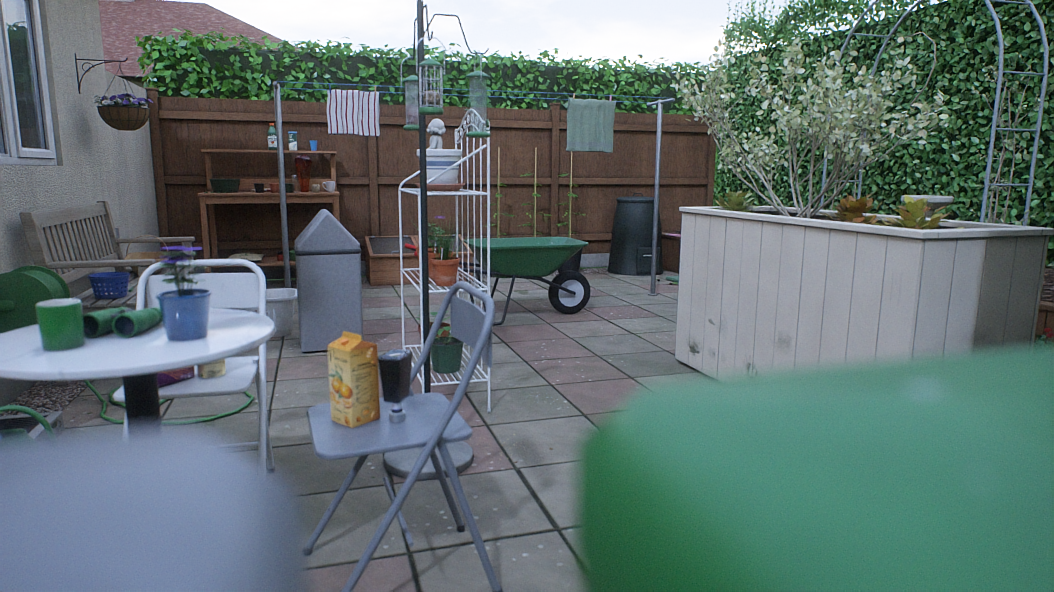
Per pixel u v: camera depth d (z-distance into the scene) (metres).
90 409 3.122
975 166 4.894
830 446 0.185
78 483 0.160
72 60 4.298
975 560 0.134
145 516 0.151
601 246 7.837
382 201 7.027
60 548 0.134
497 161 7.311
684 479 0.190
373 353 1.728
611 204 7.783
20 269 3.146
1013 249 2.447
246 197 6.069
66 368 1.282
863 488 0.163
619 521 0.202
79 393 3.358
